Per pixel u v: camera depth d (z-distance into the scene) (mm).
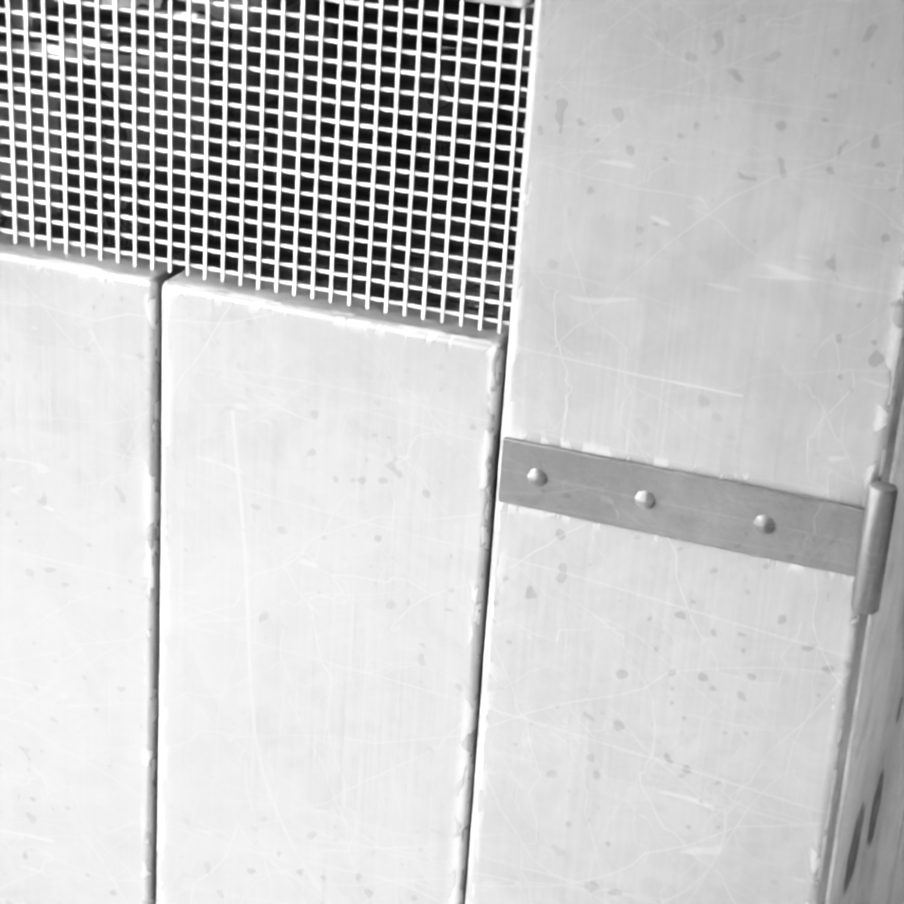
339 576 693
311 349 665
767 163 591
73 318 693
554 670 676
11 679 759
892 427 613
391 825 722
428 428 661
